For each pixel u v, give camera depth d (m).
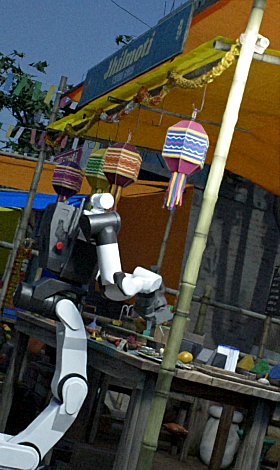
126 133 5.749
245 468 3.342
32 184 5.907
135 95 4.502
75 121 5.558
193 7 3.768
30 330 4.858
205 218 2.973
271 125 4.685
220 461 6.036
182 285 2.949
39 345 6.134
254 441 3.359
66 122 5.633
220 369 3.475
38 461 3.344
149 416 2.899
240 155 5.583
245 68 3.040
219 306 7.558
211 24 3.872
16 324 5.227
